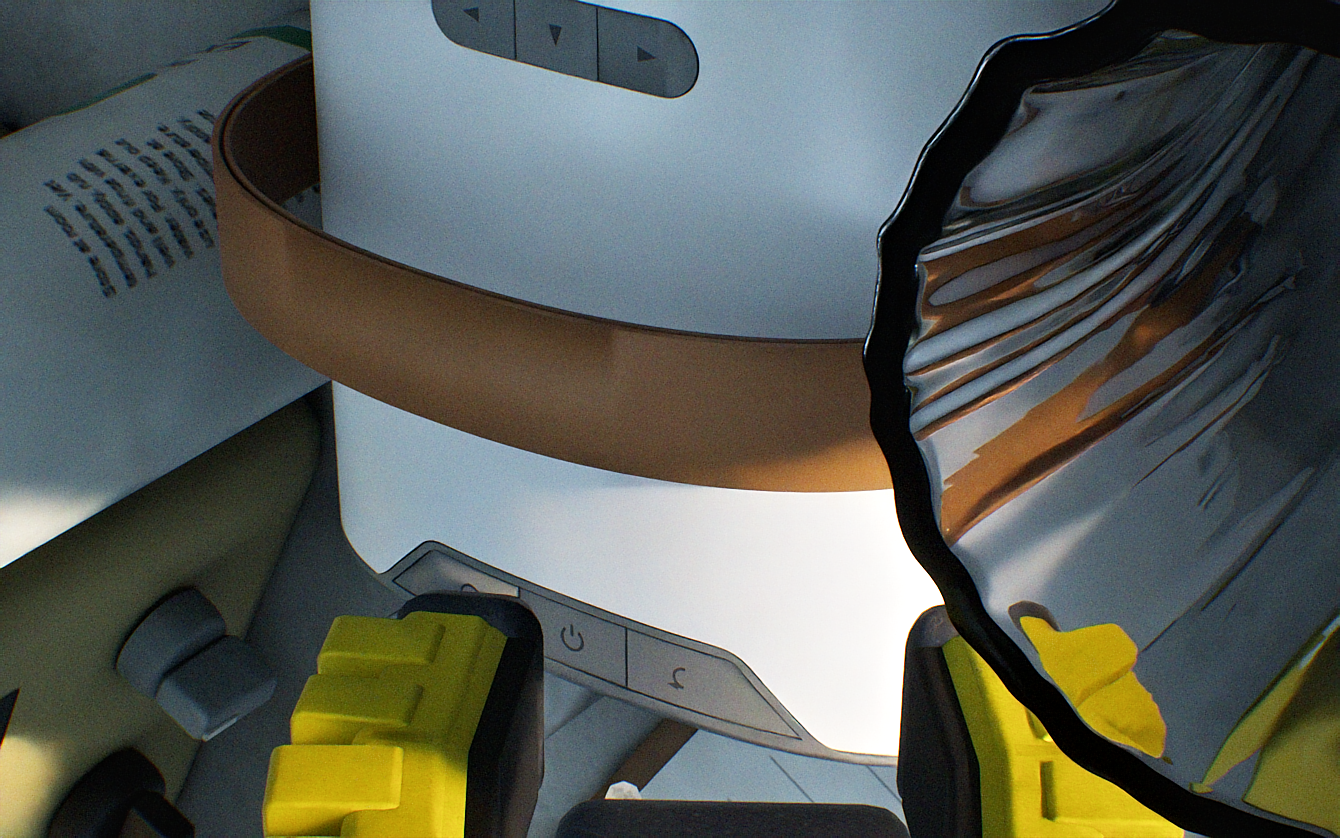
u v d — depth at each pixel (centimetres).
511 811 26.9
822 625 38.1
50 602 51.2
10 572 50.7
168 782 62.5
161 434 46.3
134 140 46.8
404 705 26.3
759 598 38.2
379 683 26.6
